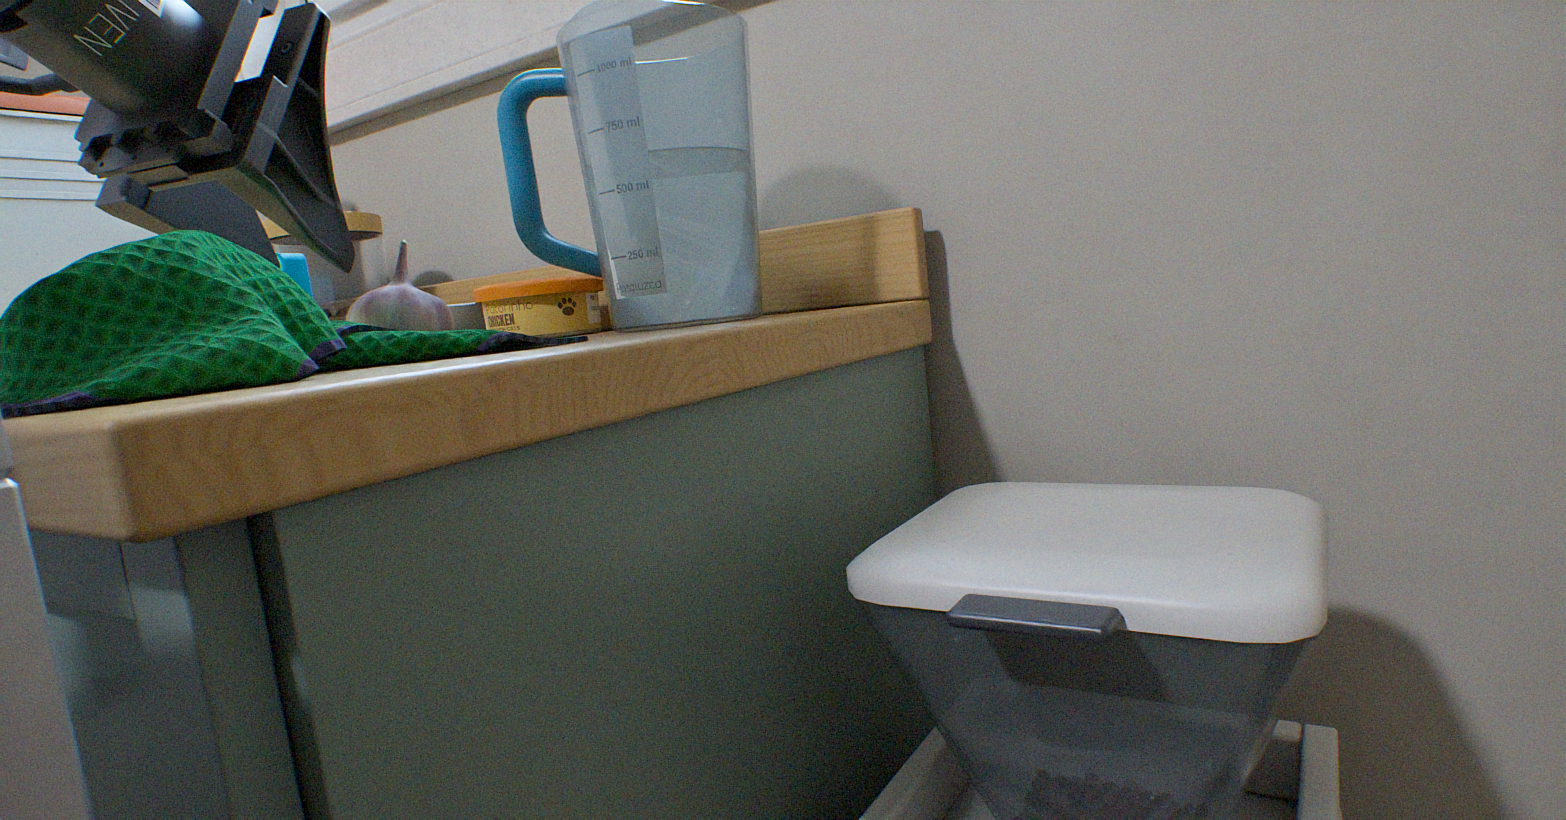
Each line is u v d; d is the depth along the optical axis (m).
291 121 0.412
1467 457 0.457
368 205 0.901
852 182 0.613
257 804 0.234
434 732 0.267
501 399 0.281
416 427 0.255
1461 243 0.443
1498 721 0.470
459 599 0.275
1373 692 0.498
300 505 0.234
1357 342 0.473
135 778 0.280
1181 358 0.521
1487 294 0.441
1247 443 0.510
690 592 0.373
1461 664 0.474
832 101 0.610
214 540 0.226
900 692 0.547
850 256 0.588
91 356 0.268
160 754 0.266
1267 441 0.504
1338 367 0.480
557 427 0.301
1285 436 0.499
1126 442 0.546
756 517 0.416
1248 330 0.500
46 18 0.330
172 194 0.416
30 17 0.328
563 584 0.312
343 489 0.237
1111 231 0.529
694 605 0.375
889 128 0.591
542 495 0.305
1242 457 0.513
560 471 0.312
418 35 0.800
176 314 0.279
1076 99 0.526
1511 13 0.418
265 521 0.231
